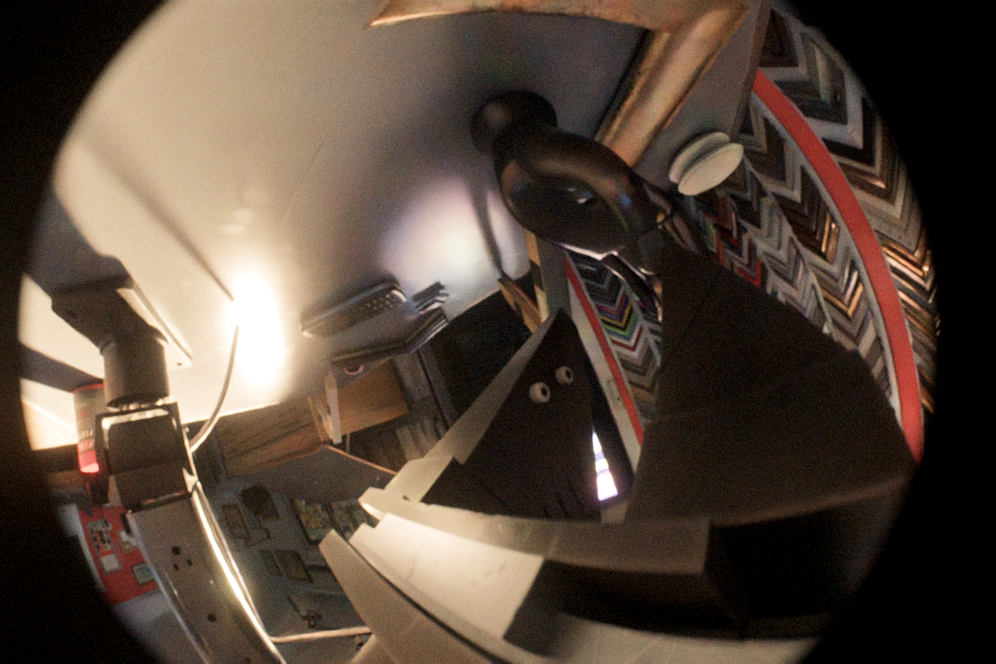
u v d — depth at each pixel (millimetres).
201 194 113
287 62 79
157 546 105
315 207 172
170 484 131
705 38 92
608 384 1723
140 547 95
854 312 542
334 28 74
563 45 115
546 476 76
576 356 107
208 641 95
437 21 88
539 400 83
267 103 92
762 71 485
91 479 1337
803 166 557
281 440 1371
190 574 114
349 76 100
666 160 269
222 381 371
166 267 138
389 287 315
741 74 141
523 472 72
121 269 110
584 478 85
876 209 338
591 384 8887
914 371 314
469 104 143
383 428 2212
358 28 79
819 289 713
